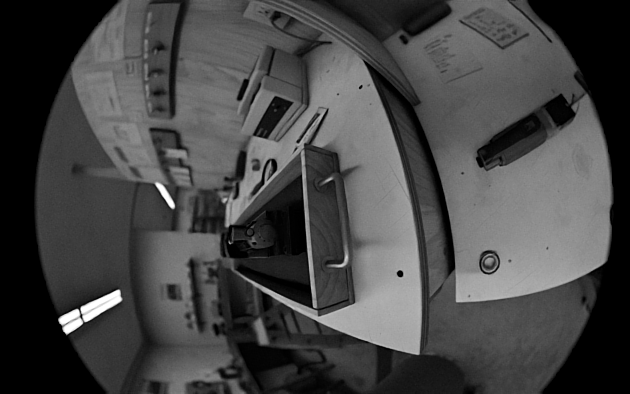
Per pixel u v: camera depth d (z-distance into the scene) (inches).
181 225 227.43
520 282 4.60
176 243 98.11
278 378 64.09
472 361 18.07
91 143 21.38
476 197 7.72
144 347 45.26
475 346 19.42
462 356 20.77
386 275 6.18
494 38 4.00
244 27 10.32
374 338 5.99
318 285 6.36
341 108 9.27
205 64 13.26
